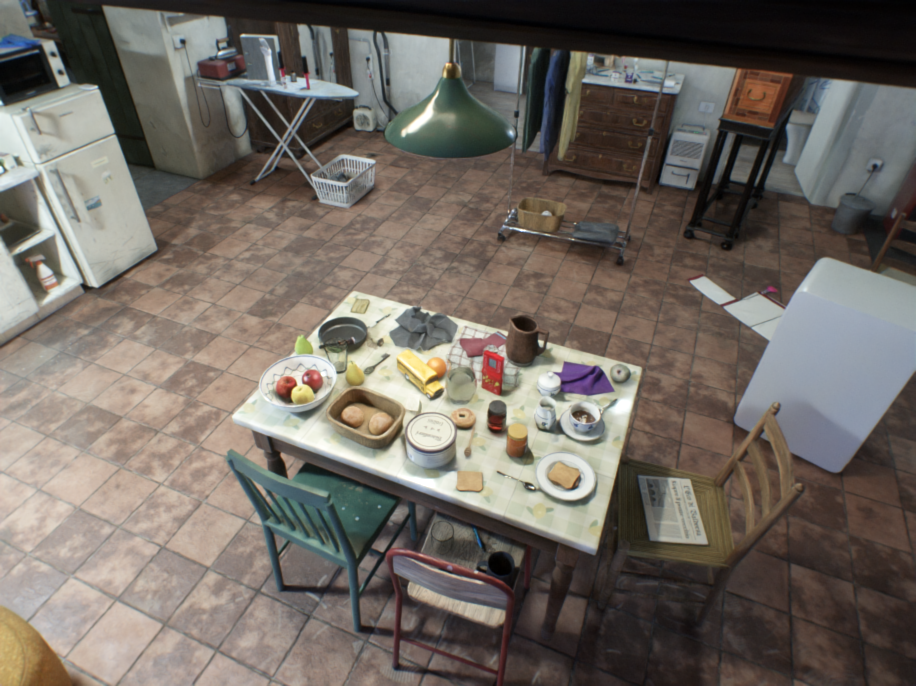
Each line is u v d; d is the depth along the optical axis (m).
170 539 2.515
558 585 1.913
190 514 2.609
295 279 4.066
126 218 3.948
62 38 4.879
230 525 2.567
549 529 1.705
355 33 5.855
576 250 4.417
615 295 3.967
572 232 4.389
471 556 1.976
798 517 2.640
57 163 3.415
